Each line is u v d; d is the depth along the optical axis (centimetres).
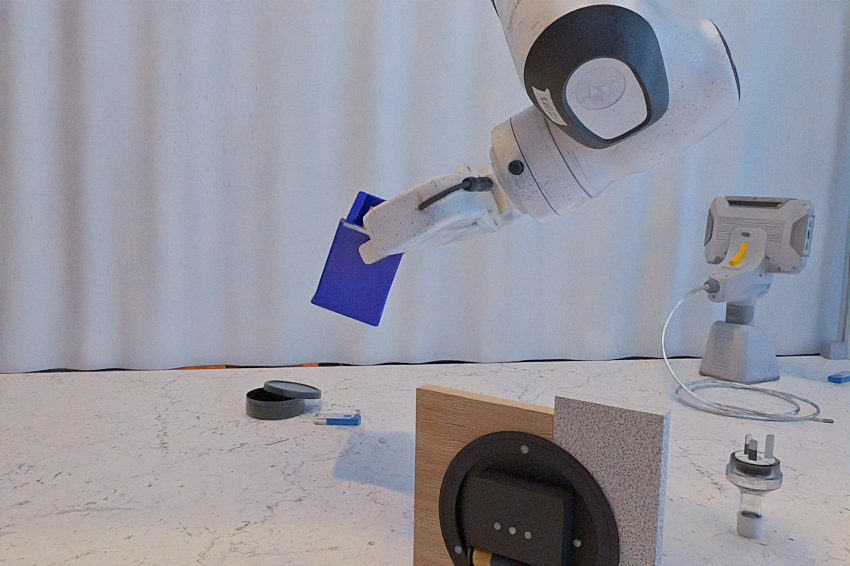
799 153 125.7
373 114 112.8
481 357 120.4
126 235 110.6
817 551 60.9
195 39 108.4
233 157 112.3
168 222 110.6
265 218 113.5
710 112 55.0
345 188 115.3
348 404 97.4
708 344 114.4
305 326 116.9
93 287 110.3
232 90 110.9
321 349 118.4
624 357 136.6
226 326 115.6
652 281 125.1
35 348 110.4
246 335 115.5
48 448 80.2
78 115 107.0
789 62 124.1
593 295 122.2
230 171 112.5
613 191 120.5
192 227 112.1
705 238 119.0
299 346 116.9
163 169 109.4
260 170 112.8
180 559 57.8
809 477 76.1
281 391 91.7
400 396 101.3
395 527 63.7
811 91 124.6
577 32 48.3
